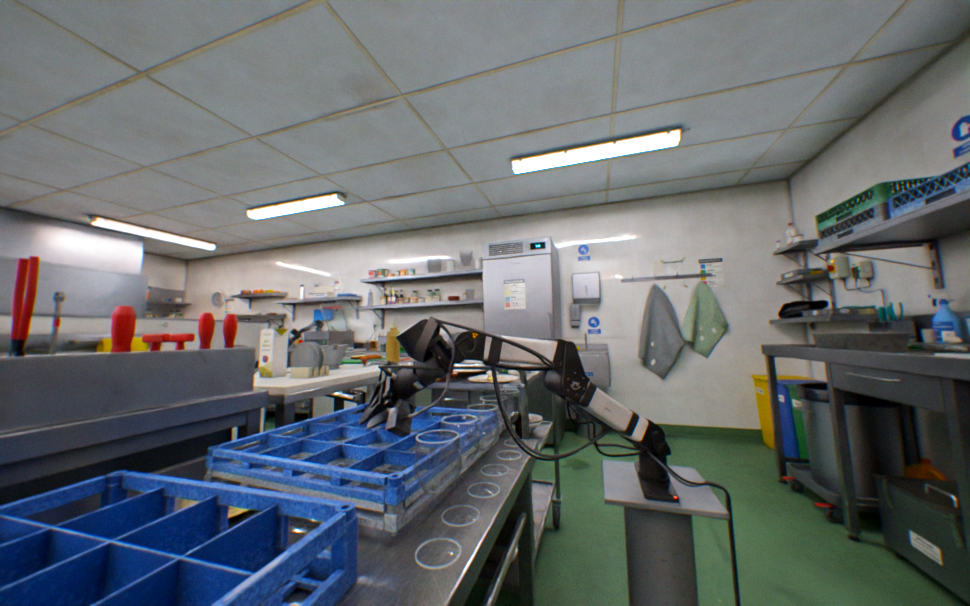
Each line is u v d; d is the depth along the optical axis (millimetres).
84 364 649
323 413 2745
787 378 2867
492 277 3315
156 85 1888
